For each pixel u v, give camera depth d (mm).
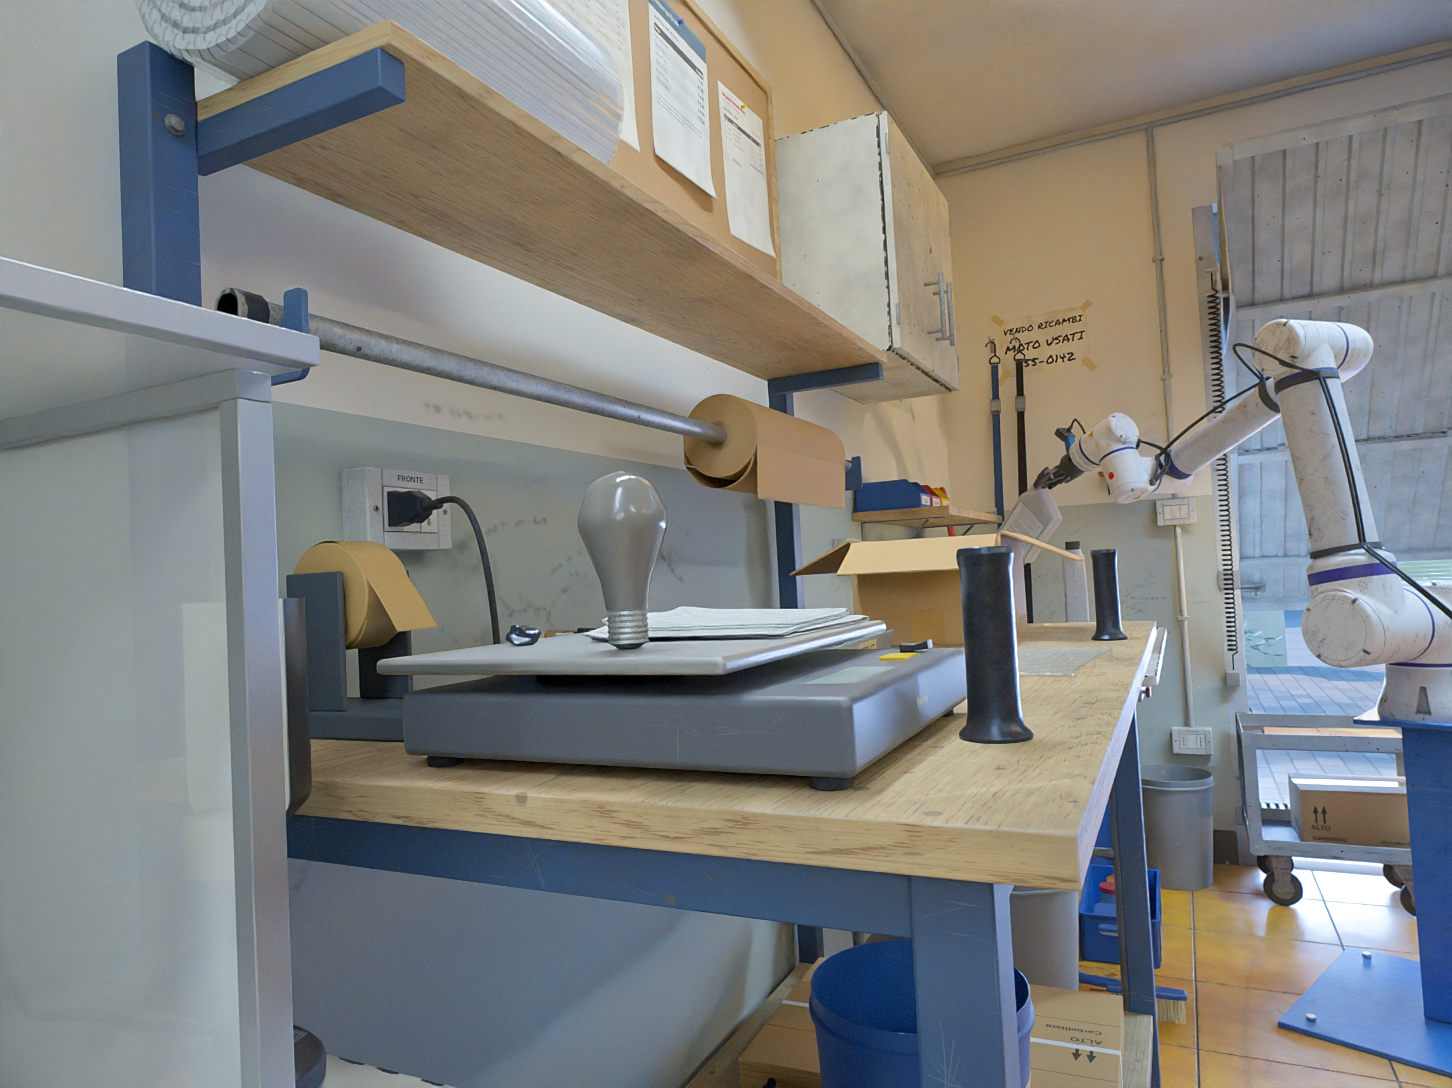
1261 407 2214
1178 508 3019
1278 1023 1952
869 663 629
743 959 1650
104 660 419
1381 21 2632
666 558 1494
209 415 388
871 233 1909
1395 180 2714
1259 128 2962
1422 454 3291
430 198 909
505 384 885
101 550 421
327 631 746
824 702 472
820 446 1517
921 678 591
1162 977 2210
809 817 437
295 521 871
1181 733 3013
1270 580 3876
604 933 1275
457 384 1081
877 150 1905
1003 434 3310
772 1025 1468
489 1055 1058
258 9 661
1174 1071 1806
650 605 1440
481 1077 1044
